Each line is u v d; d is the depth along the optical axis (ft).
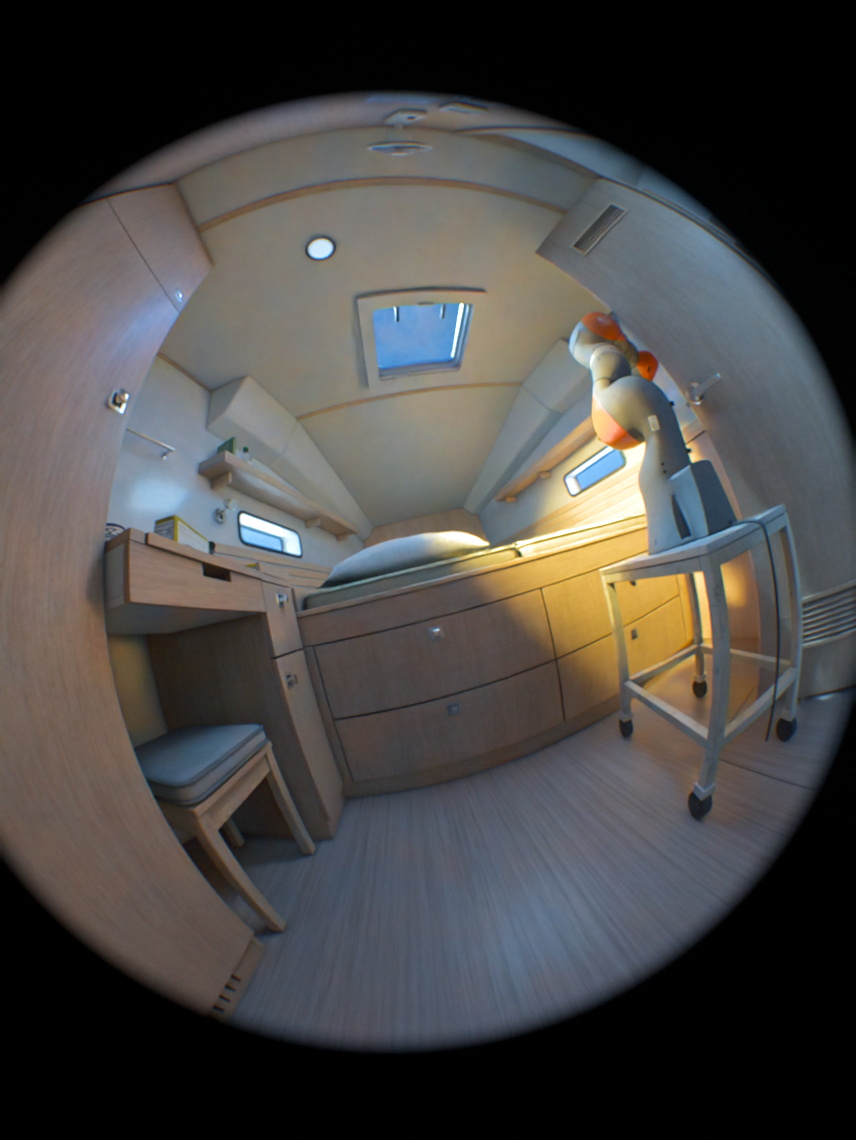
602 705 2.384
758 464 0.652
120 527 1.245
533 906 0.570
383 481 7.539
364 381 4.471
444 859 1.235
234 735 1.435
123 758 0.554
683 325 0.742
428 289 2.602
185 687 1.900
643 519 2.804
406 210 1.238
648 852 0.488
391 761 2.370
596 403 1.648
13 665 0.226
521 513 7.354
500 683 2.459
